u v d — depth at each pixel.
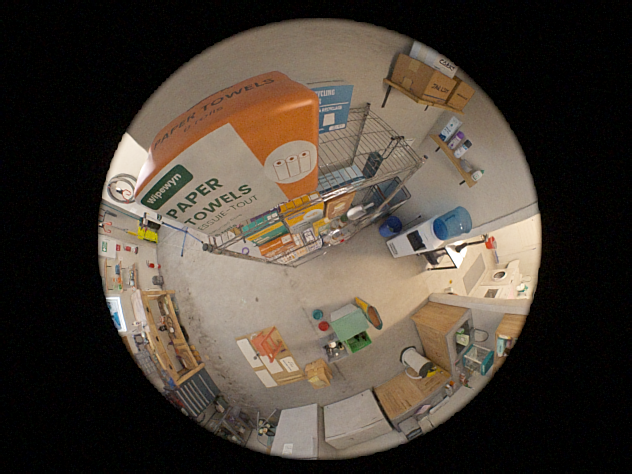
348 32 0.150
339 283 2.074
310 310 1.977
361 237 2.237
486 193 0.669
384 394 1.321
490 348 0.660
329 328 1.914
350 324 1.528
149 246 1.883
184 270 2.042
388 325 1.914
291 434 0.815
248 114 0.130
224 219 0.307
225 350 1.742
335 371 1.726
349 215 0.972
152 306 1.462
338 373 1.715
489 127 0.359
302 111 0.154
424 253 1.961
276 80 0.154
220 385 1.504
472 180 0.713
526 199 0.295
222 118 0.121
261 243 0.782
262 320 1.919
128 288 1.026
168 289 1.925
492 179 0.560
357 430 0.770
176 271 2.027
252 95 0.134
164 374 0.728
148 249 1.853
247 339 1.810
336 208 0.828
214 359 1.667
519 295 0.916
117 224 1.013
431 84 0.251
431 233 1.268
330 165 1.004
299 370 1.721
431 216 1.470
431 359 1.454
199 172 0.161
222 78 0.208
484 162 0.567
